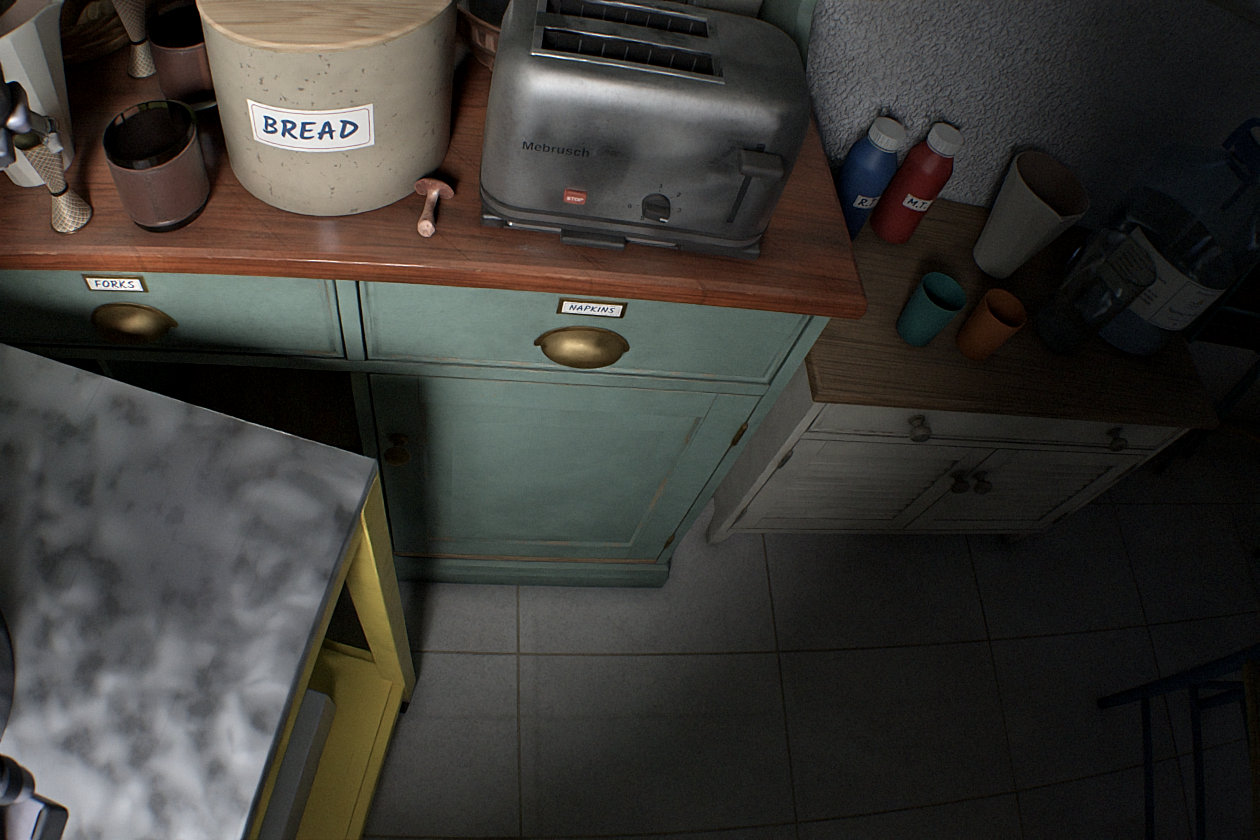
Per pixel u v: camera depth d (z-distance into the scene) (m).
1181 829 1.466
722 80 0.634
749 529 1.528
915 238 1.270
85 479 0.559
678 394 0.975
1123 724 1.579
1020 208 1.126
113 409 0.593
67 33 0.724
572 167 0.676
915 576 1.677
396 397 0.949
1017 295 1.255
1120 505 1.889
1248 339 1.580
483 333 0.850
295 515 0.582
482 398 0.961
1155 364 1.251
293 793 0.974
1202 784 1.223
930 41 1.069
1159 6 0.977
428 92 0.677
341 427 1.157
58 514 0.541
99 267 0.681
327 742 1.107
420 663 1.405
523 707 1.401
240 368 1.172
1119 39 1.039
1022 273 1.287
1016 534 1.707
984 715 1.541
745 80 0.642
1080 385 1.182
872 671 1.551
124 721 0.481
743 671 1.508
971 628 1.638
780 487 1.369
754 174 0.643
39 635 0.494
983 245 1.241
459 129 0.821
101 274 0.718
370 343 0.853
